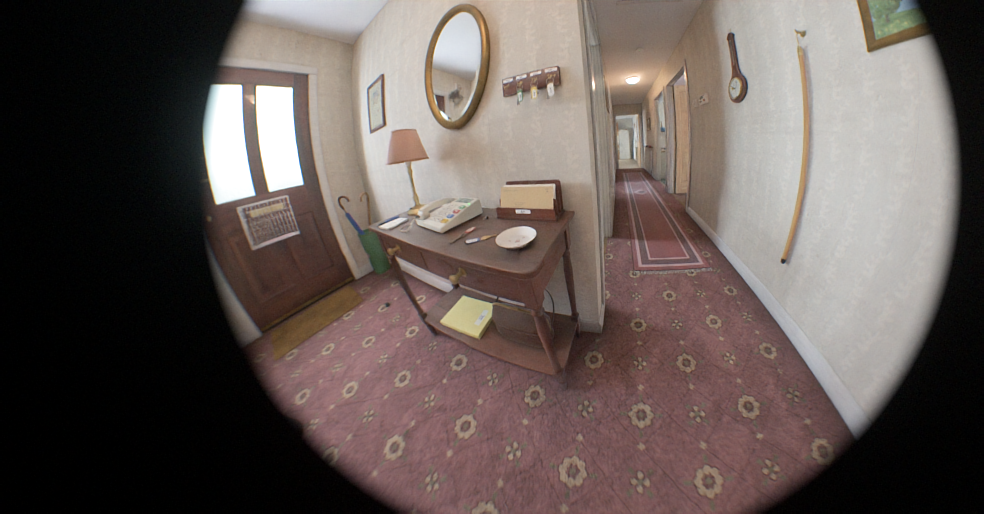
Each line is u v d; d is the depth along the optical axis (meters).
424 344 0.629
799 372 0.290
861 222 0.261
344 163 0.986
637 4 1.278
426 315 0.684
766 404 0.256
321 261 0.702
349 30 0.708
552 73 0.575
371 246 1.081
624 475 0.190
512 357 0.549
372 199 1.147
